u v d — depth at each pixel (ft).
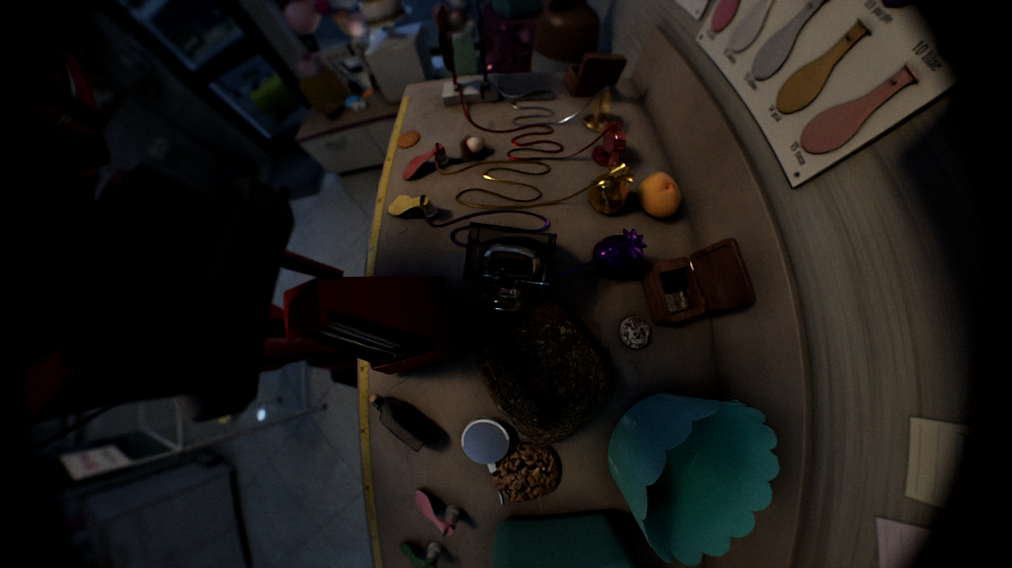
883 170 0.250
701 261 0.903
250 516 3.121
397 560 0.798
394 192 1.280
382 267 1.172
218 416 0.216
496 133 1.342
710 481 0.698
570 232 1.157
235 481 3.340
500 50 2.602
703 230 1.037
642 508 0.521
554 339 0.800
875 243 0.303
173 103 2.724
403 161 1.334
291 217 0.300
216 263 0.201
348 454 3.537
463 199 1.236
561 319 0.872
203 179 4.395
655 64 1.121
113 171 2.058
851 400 0.345
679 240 1.115
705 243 1.031
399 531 0.844
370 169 4.984
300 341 0.432
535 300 1.088
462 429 0.968
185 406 0.188
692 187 1.077
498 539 0.685
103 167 1.834
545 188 1.225
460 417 0.982
